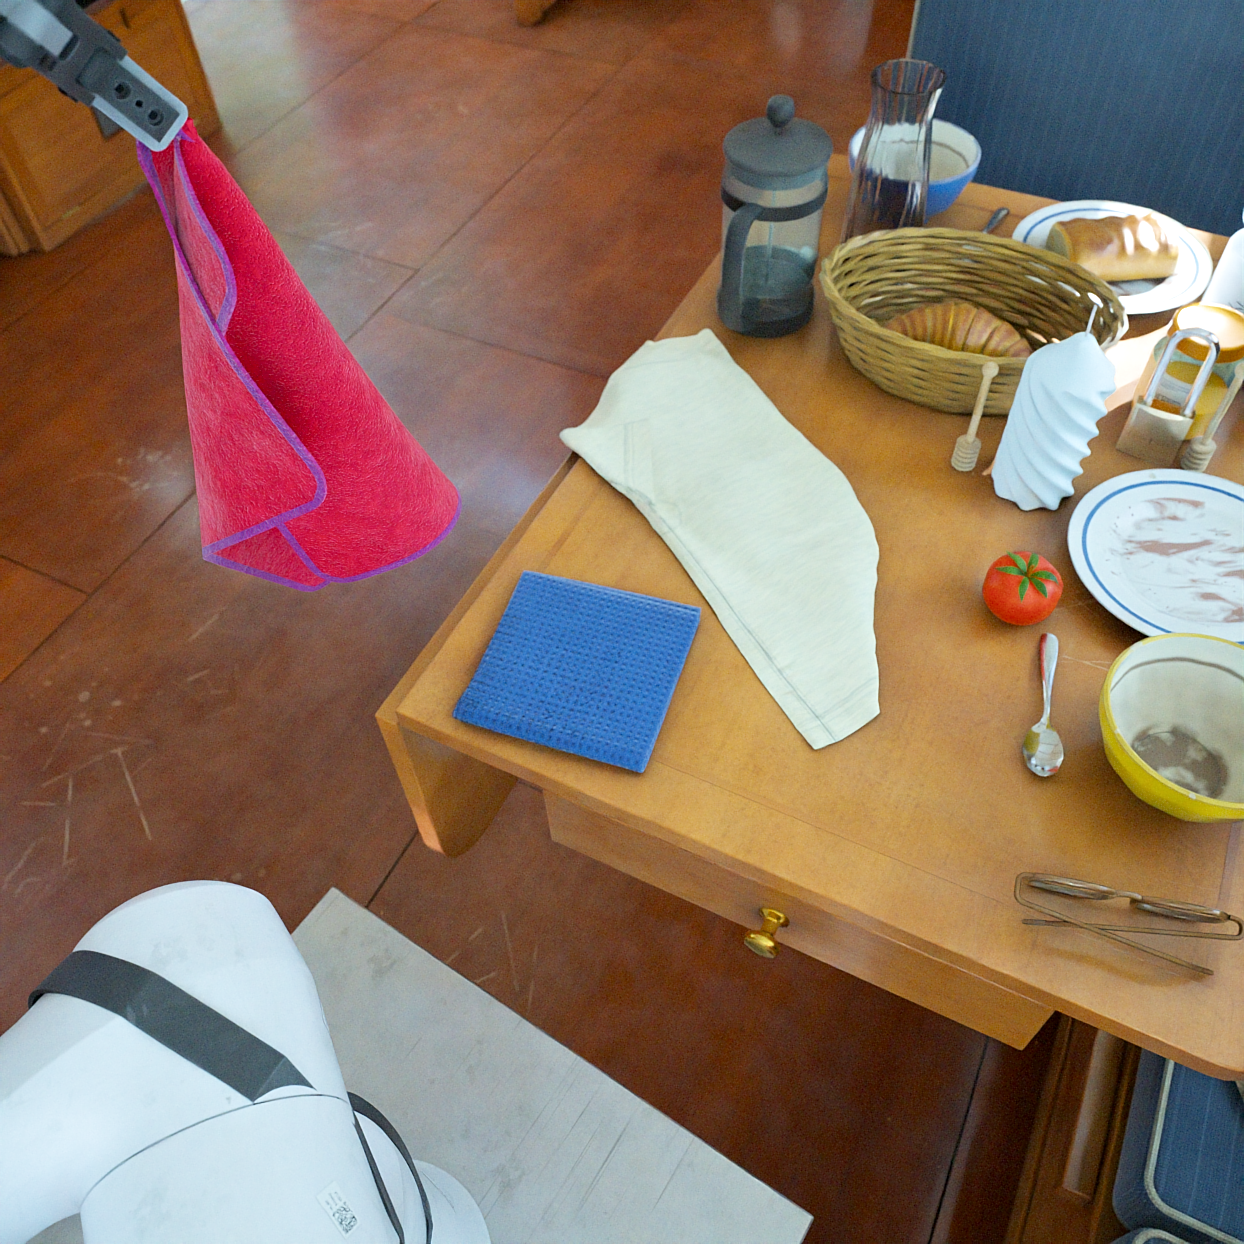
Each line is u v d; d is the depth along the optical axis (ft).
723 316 3.337
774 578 2.871
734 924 4.780
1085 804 2.471
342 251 8.081
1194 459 3.067
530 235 8.119
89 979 1.497
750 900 2.569
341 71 9.837
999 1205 4.071
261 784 5.303
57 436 6.927
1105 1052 3.398
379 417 1.886
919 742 2.587
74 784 5.342
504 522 6.321
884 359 3.230
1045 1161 3.912
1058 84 4.883
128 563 6.232
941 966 2.366
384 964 2.807
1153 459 3.121
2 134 7.589
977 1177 4.131
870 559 2.873
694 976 4.645
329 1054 1.575
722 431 3.245
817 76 9.454
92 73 1.243
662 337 3.678
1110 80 4.775
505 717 2.620
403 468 1.965
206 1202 1.325
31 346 7.512
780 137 3.149
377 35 10.256
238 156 8.982
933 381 3.172
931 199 3.677
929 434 3.235
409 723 2.712
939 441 3.215
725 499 3.029
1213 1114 2.920
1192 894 2.331
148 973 1.491
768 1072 4.393
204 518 1.815
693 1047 4.464
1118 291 3.595
